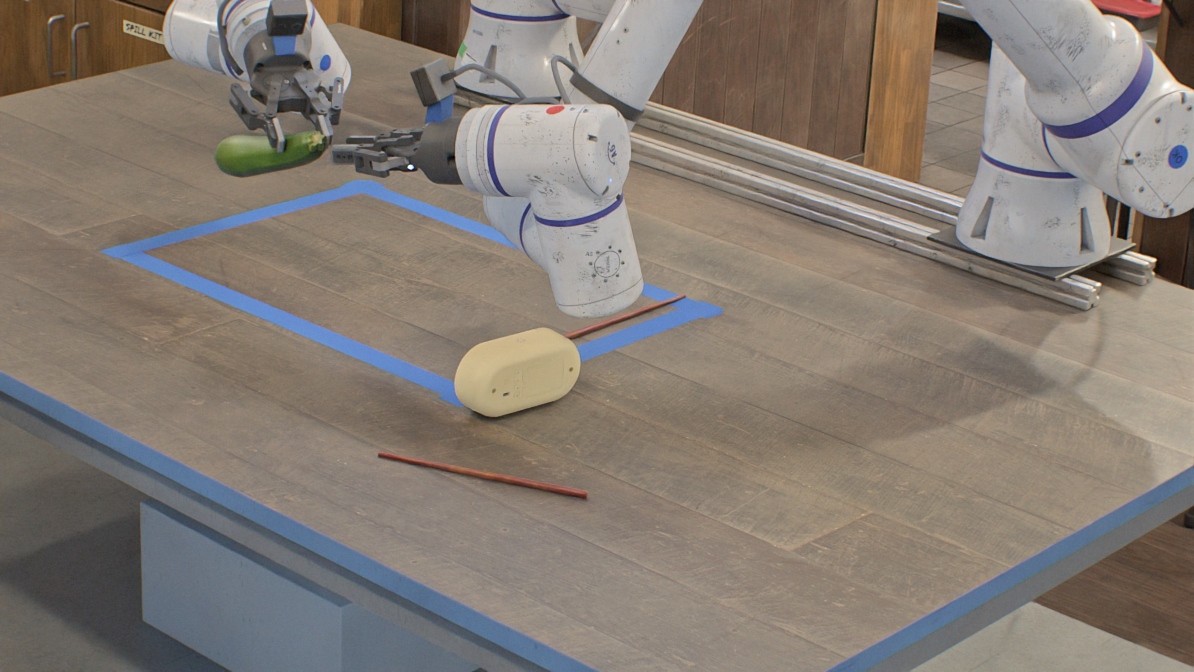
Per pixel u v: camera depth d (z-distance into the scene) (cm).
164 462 262.4
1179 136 297.9
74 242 319.1
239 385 279.9
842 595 241.2
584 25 496.3
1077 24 289.2
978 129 639.1
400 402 278.1
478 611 234.5
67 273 308.8
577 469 264.5
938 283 322.5
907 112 587.0
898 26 576.8
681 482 262.9
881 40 575.5
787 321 307.2
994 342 304.6
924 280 323.2
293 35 294.0
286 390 279.3
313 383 281.6
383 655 308.5
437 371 286.7
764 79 547.2
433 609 238.7
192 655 322.0
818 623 235.7
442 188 346.4
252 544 257.2
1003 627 341.4
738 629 233.8
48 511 357.7
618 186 273.7
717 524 254.2
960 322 310.1
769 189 346.3
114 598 334.9
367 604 246.8
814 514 257.5
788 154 360.4
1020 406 286.6
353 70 397.7
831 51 563.7
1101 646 337.6
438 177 279.9
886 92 581.6
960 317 311.7
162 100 377.7
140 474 267.7
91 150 353.9
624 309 307.9
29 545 347.5
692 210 343.6
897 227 333.1
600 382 286.4
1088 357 301.7
